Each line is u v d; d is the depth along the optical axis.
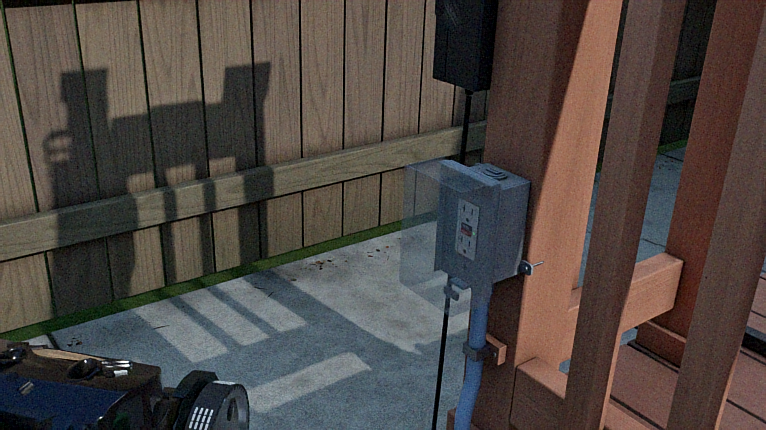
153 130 1.962
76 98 1.815
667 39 0.639
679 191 1.176
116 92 1.870
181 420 0.838
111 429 0.744
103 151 1.903
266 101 2.131
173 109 1.975
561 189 0.851
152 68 1.902
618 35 2.977
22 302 1.914
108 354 1.911
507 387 0.943
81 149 1.866
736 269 0.618
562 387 0.885
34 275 1.908
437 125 2.562
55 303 1.968
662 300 1.199
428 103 2.503
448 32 0.855
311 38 2.147
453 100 2.576
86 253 1.970
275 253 2.341
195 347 1.952
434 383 1.848
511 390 0.939
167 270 2.134
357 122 2.353
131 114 1.912
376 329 2.058
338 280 2.298
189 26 1.921
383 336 2.028
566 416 0.819
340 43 2.212
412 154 2.486
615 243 0.712
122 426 0.754
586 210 1.052
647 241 2.622
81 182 1.895
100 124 1.874
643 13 0.634
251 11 2.011
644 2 0.631
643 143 0.673
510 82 0.822
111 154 1.918
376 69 2.325
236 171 2.154
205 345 1.962
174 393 0.849
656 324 1.262
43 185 1.841
